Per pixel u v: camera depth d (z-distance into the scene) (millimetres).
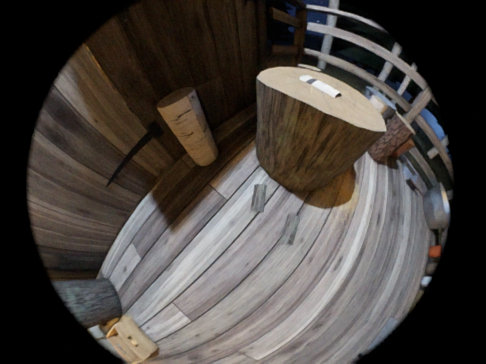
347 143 196
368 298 201
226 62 439
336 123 169
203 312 319
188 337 237
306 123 216
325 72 1524
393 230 318
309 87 213
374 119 157
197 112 365
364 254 327
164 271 409
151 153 494
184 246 460
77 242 217
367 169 506
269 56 2312
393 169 467
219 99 611
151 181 585
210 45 305
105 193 352
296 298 316
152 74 257
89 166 238
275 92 216
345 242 379
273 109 263
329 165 289
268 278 375
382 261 269
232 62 460
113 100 205
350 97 200
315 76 268
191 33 207
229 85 581
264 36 381
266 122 322
